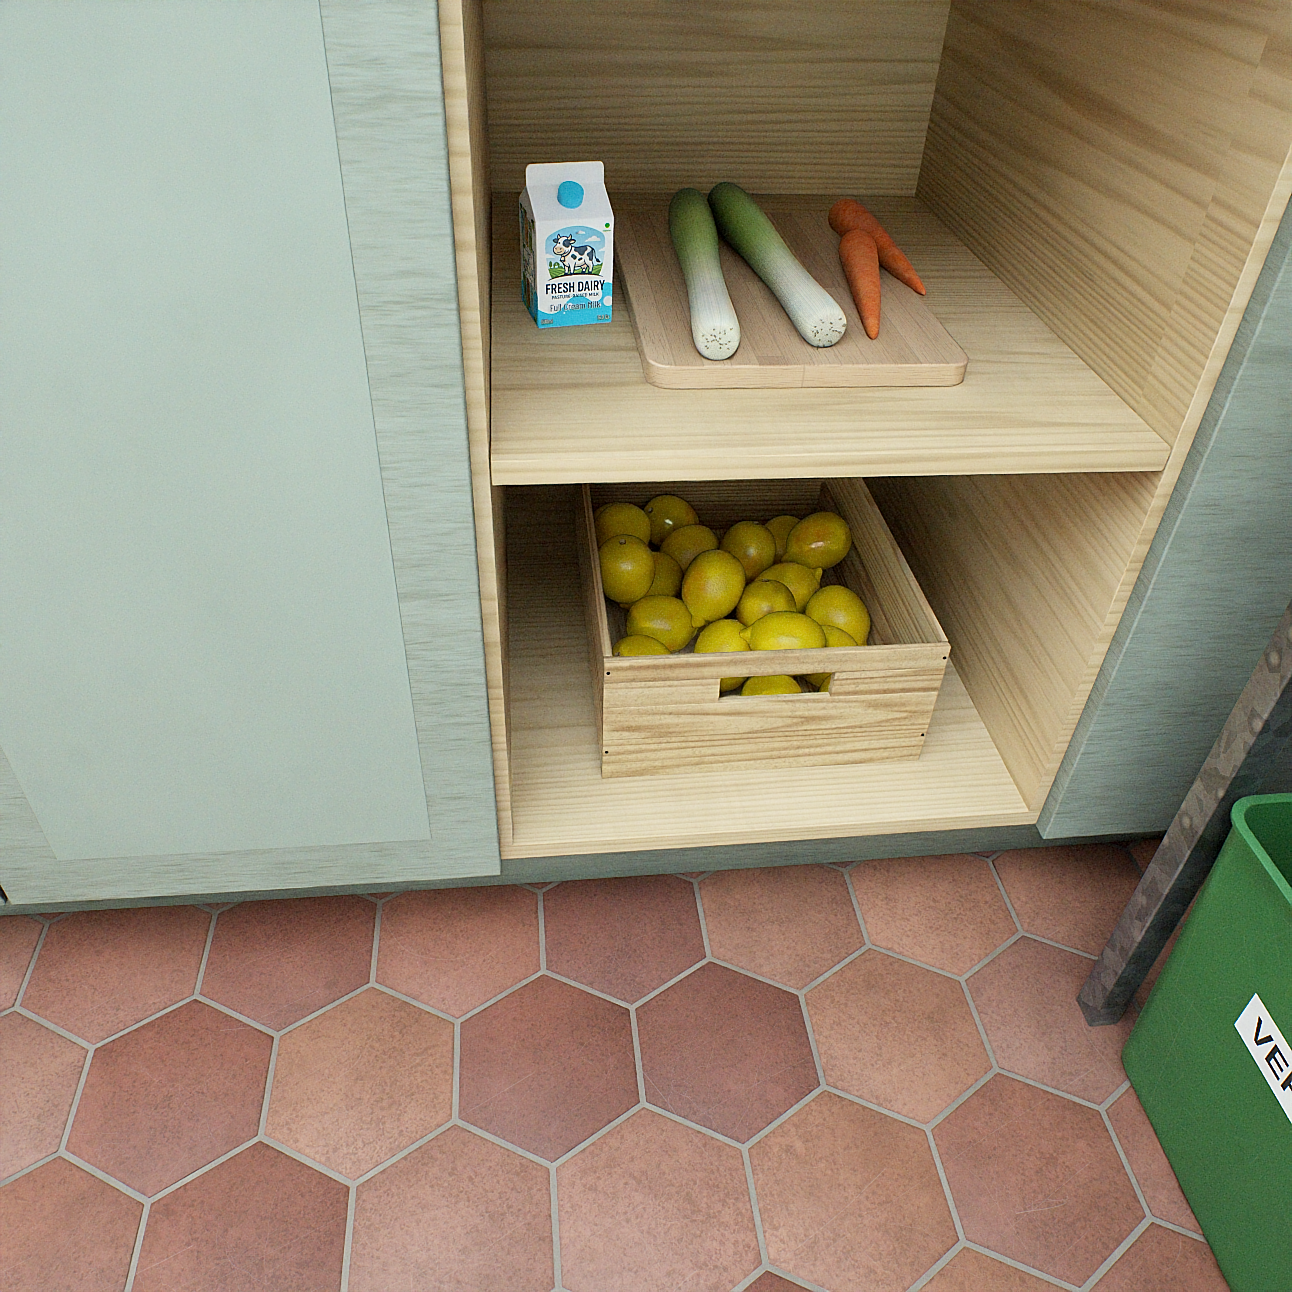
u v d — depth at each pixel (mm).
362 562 665
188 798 779
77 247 525
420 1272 731
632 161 1086
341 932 947
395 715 751
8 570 638
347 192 524
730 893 1000
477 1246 746
